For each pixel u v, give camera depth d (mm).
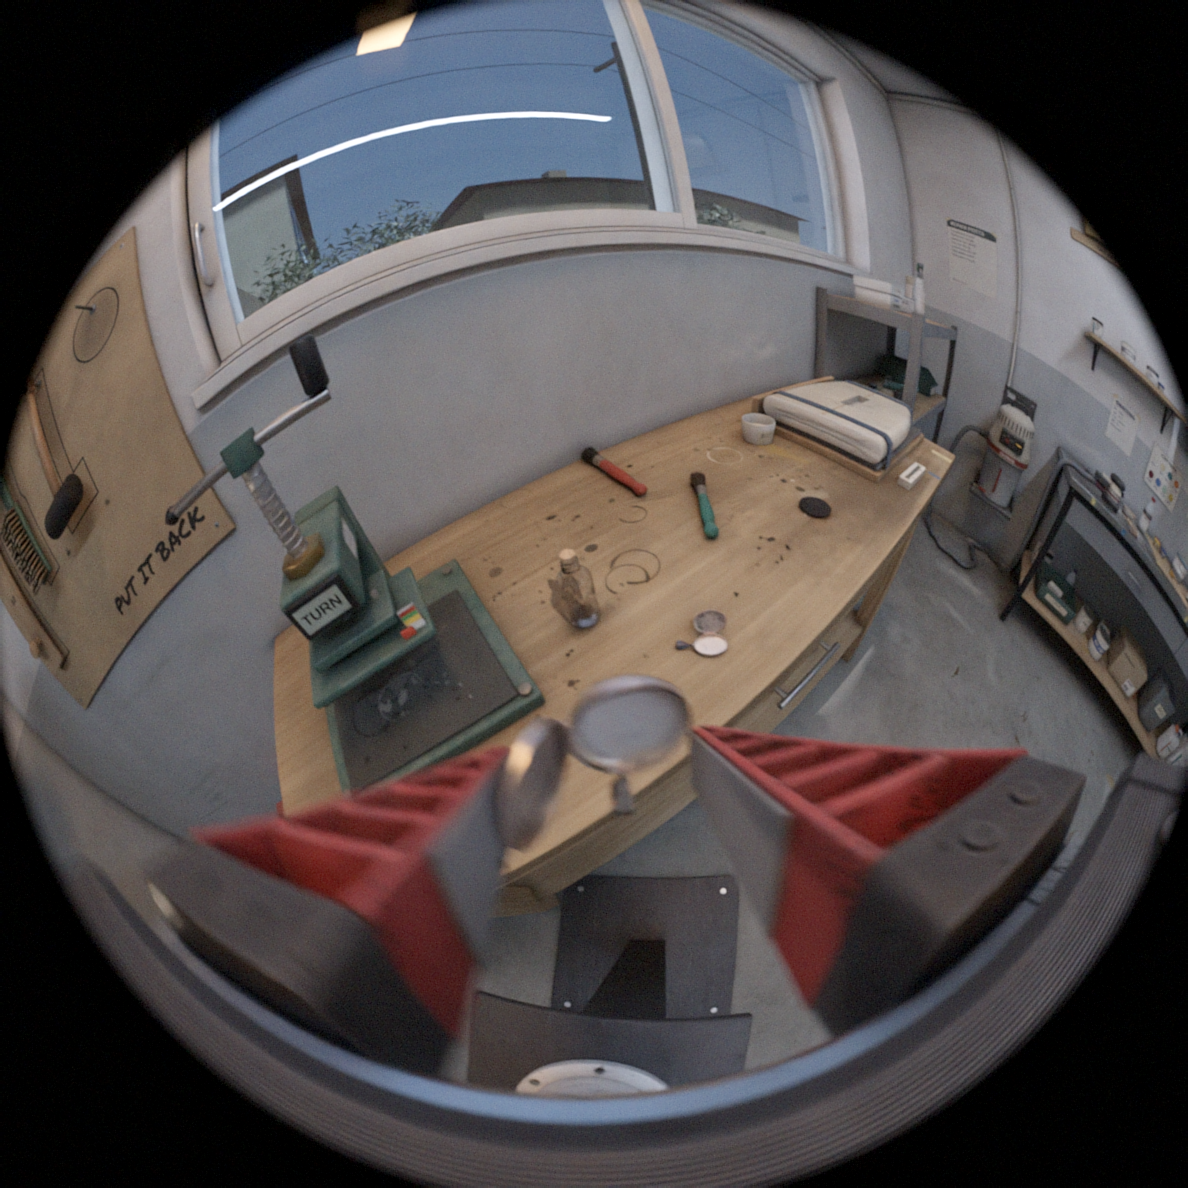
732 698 366
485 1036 142
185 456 276
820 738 1132
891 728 1079
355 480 508
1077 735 635
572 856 837
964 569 1472
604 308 565
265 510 213
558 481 694
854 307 721
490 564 560
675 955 737
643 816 890
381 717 371
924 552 1604
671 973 696
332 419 429
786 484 600
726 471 646
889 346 1199
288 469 423
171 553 317
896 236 769
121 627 260
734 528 538
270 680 564
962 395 1224
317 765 360
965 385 1169
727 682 380
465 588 500
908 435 656
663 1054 126
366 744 349
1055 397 639
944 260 758
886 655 1279
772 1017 516
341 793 335
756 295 703
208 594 405
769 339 817
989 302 698
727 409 848
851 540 489
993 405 1065
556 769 88
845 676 1265
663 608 458
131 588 265
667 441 750
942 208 493
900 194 585
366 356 406
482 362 520
